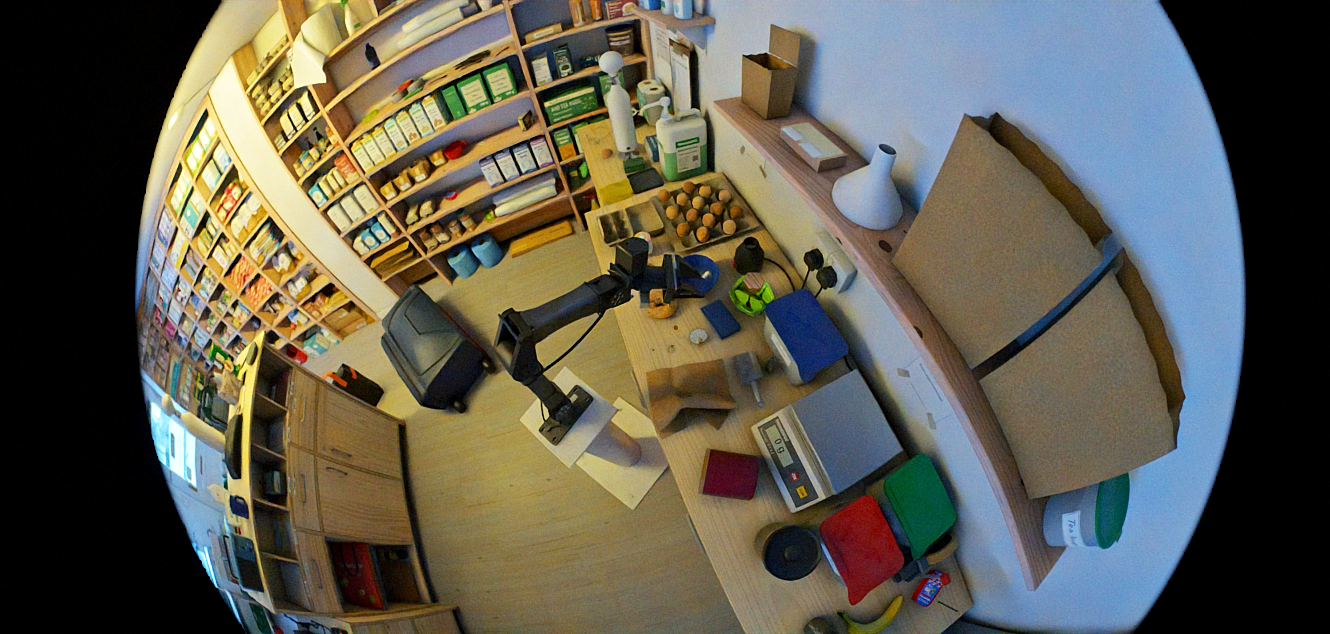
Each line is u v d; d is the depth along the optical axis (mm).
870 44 447
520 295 2185
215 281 725
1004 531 405
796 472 703
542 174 2173
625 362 1903
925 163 469
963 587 500
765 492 739
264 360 709
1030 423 263
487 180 1796
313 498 676
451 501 1446
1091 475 153
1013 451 290
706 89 1179
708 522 708
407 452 1581
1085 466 165
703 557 1336
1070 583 173
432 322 1683
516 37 1218
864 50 468
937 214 347
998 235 270
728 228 1123
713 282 1041
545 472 1574
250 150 601
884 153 436
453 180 1872
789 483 704
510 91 1445
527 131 1712
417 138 1360
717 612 1172
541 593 1209
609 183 1436
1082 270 175
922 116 429
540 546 1355
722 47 925
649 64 1633
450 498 1455
